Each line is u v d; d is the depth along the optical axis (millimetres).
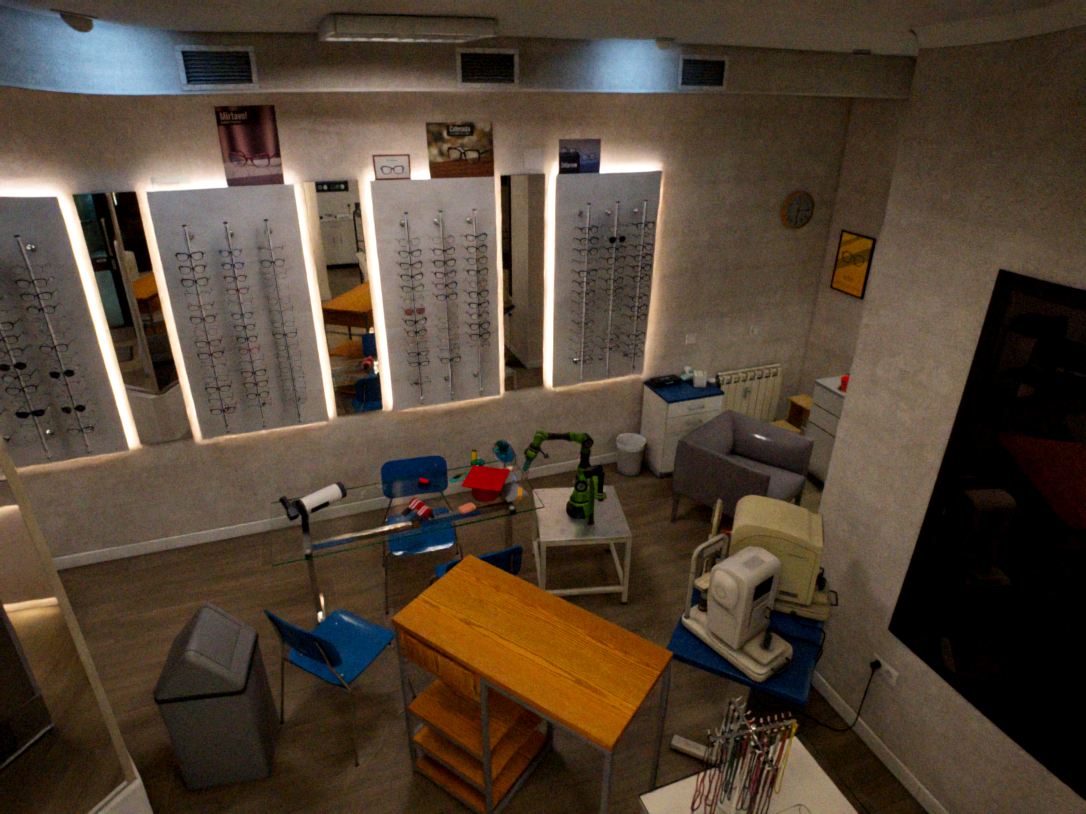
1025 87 2184
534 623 2736
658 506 5182
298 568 4488
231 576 4404
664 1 1900
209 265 3923
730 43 3787
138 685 3578
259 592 4271
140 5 2114
